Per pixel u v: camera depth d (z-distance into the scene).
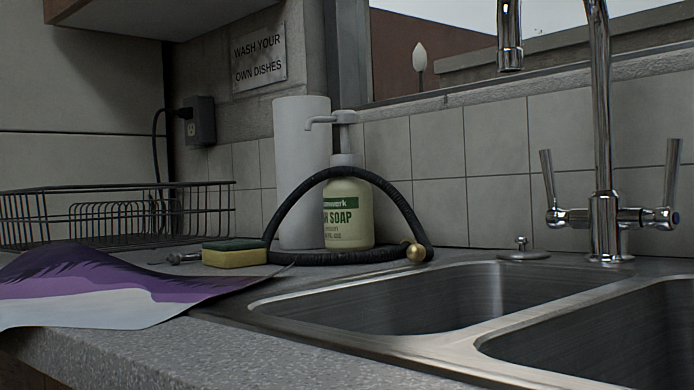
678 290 0.600
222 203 1.456
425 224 1.005
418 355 0.356
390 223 1.062
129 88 1.530
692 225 0.716
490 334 0.405
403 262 0.816
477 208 0.929
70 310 0.573
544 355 0.443
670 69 0.734
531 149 0.860
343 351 0.379
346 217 0.974
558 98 0.828
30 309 0.586
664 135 0.734
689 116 0.714
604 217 0.704
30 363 0.541
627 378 0.525
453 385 0.309
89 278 0.720
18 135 1.360
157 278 0.725
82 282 0.712
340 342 0.389
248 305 0.544
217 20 1.385
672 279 0.599
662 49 0.796
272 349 0.396
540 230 0.855
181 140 1.604
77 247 0.827
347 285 0.644
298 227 1.060
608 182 0.710
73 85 1.441
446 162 0.968
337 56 1.242
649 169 0.747
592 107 0.721
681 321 0.597
